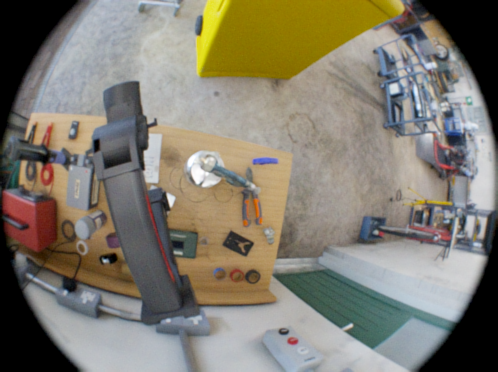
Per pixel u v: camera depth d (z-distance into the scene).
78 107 1.055
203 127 1.431
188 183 0.640
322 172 1.806
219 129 1.472
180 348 0.359
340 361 0.335
